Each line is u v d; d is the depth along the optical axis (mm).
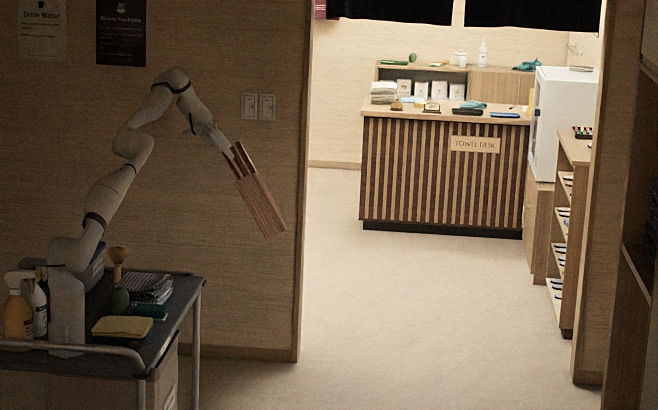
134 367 3408
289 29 5407
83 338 3479
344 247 7663
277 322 5747
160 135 5573
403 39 9483
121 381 3899
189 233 5675
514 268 7391
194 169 5599
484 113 7891
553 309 6692
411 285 6988
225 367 5692
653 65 2860
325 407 5306
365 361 5840
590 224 5500
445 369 5787
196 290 4075
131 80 5522
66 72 5537
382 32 9483
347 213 8460
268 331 5761
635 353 3184
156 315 3759
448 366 5825
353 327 6282
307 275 7082
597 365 5669
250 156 5562
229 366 5706
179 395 5361
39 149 5636
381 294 6811
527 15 5500
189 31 5446
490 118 7746
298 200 5584
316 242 7742
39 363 3408
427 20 5555
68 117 5588
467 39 9443
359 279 7053
